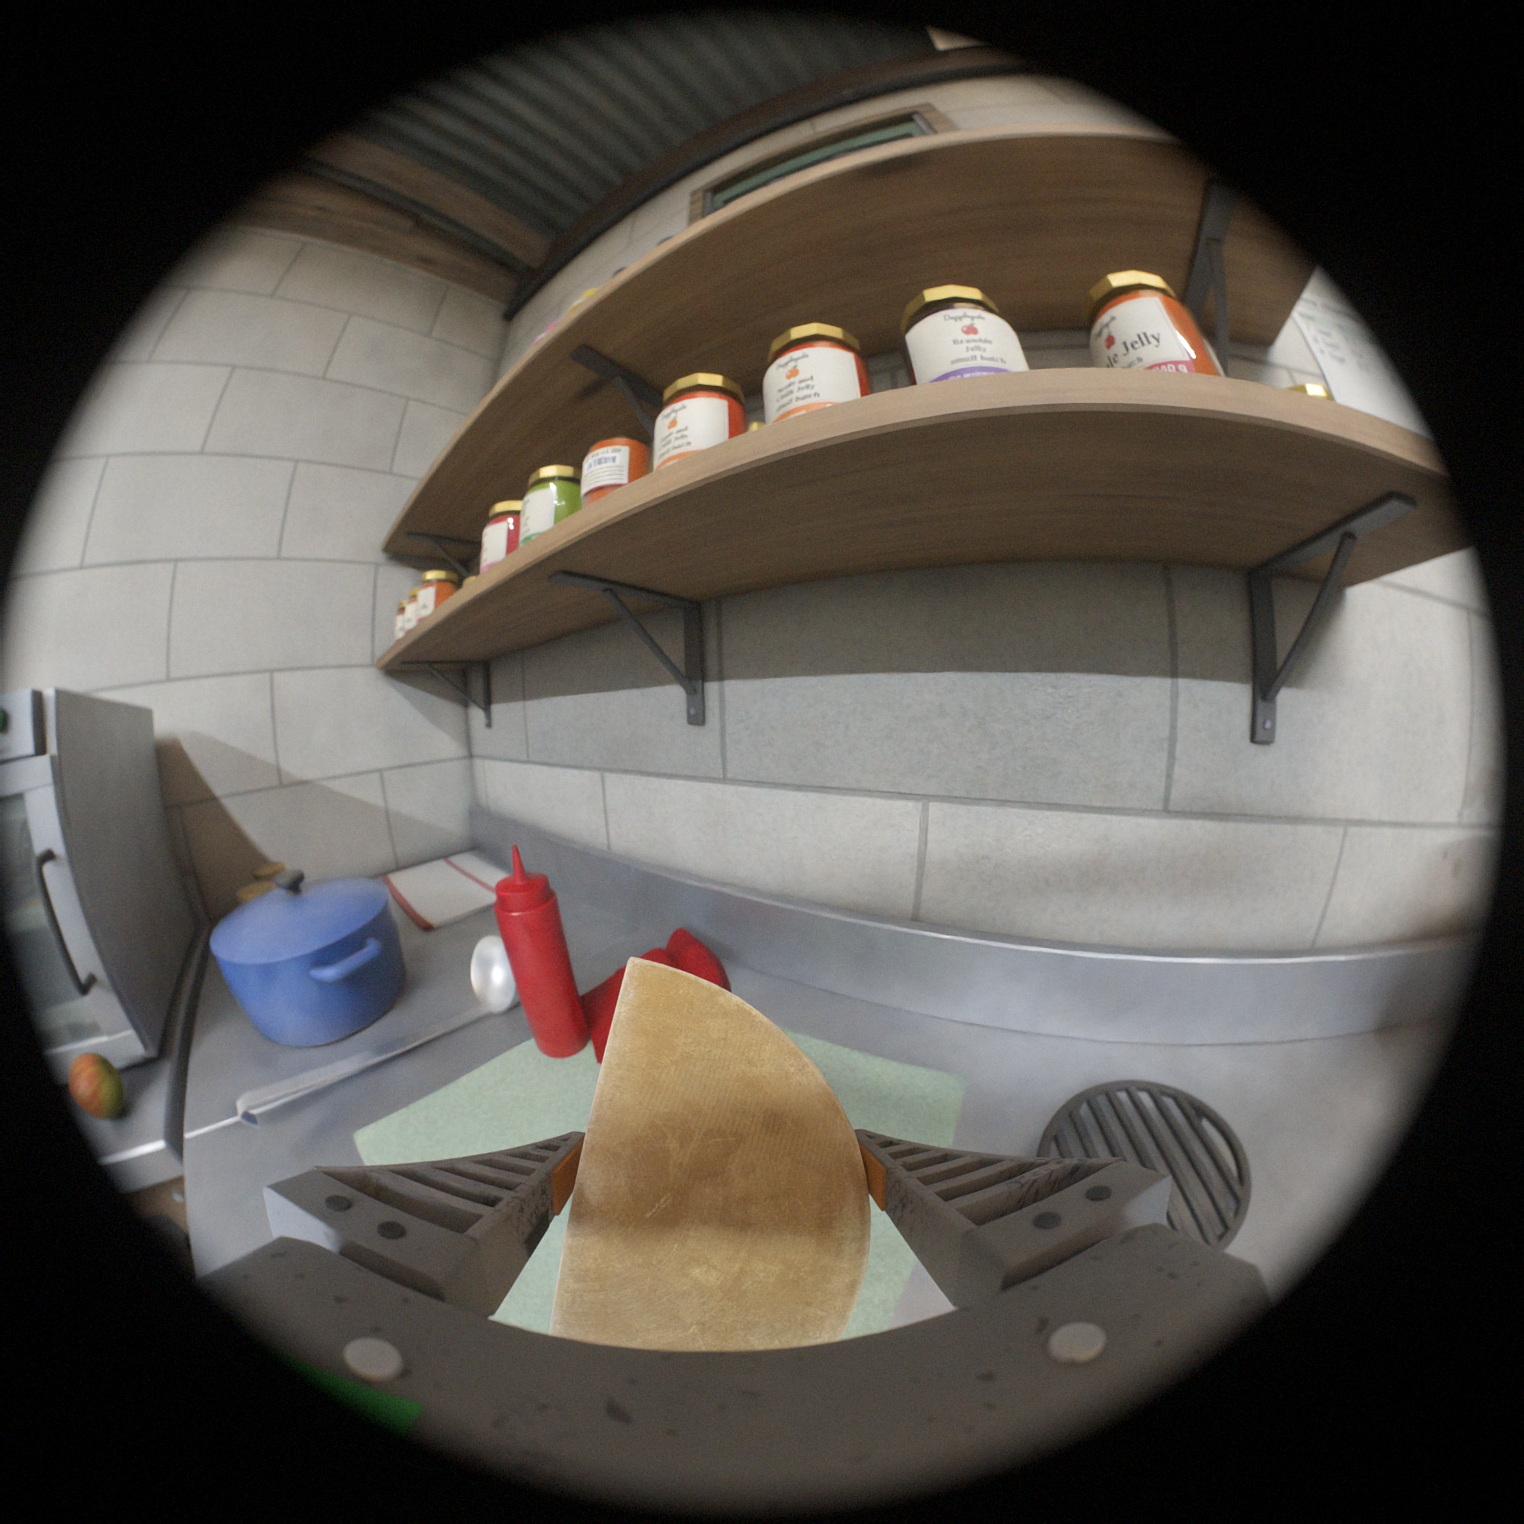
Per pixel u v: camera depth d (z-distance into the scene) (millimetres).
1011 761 323
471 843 891
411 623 582
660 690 524
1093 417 100
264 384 278
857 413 146
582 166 362
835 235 161
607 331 263
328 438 456
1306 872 161
